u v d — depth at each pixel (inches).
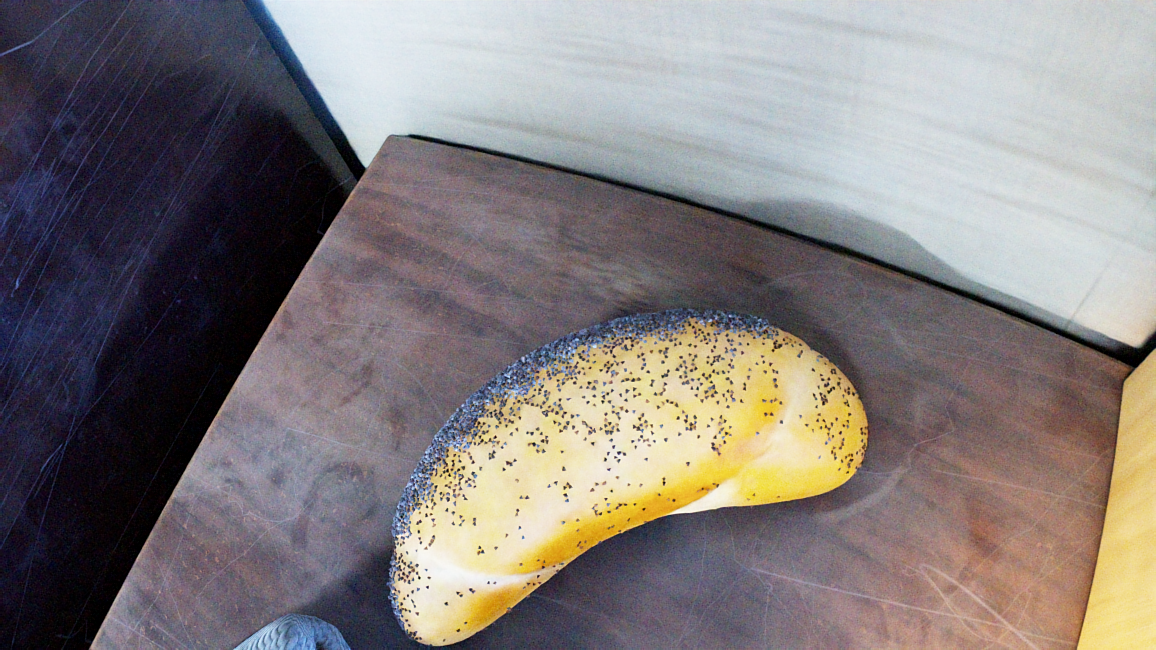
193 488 10.61
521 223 10.29
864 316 7.68
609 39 8.10
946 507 6.44
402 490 9.21
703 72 7.67
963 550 6.19
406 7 9.65
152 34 9.76
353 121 13.53
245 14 11.03
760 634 6.80
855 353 7.56
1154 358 5.16
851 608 6.50
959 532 6.28
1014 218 6.23
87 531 11.78
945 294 7.33
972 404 6.71
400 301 10.54
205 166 11.53
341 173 14.37
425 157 11.66
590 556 7.91
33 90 8.54
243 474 10.34
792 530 7.10
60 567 11.46
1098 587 5.16
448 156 11.46
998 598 5.82
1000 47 4.86
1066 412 6.15
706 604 7.17
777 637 6.71
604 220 9.74
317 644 7.37
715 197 9.50
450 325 10.01
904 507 6.65
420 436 9.45
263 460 10.30
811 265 8.23
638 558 7.68
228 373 13.59
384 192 11.67
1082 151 4.97
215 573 9.80
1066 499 5.82
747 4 6.45
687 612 7.21
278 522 9.75
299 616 7.23
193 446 13.40
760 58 6.96
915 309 7.43
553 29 8.50
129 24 9.38
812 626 6.60
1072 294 6.36
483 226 10.54
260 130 12.24
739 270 8.62
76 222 9.85
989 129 5.63
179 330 12.24
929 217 7.16
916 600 6.22
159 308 11.72
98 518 11.92
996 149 5.75
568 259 9.71
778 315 8.16
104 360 11.09
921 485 6.66
